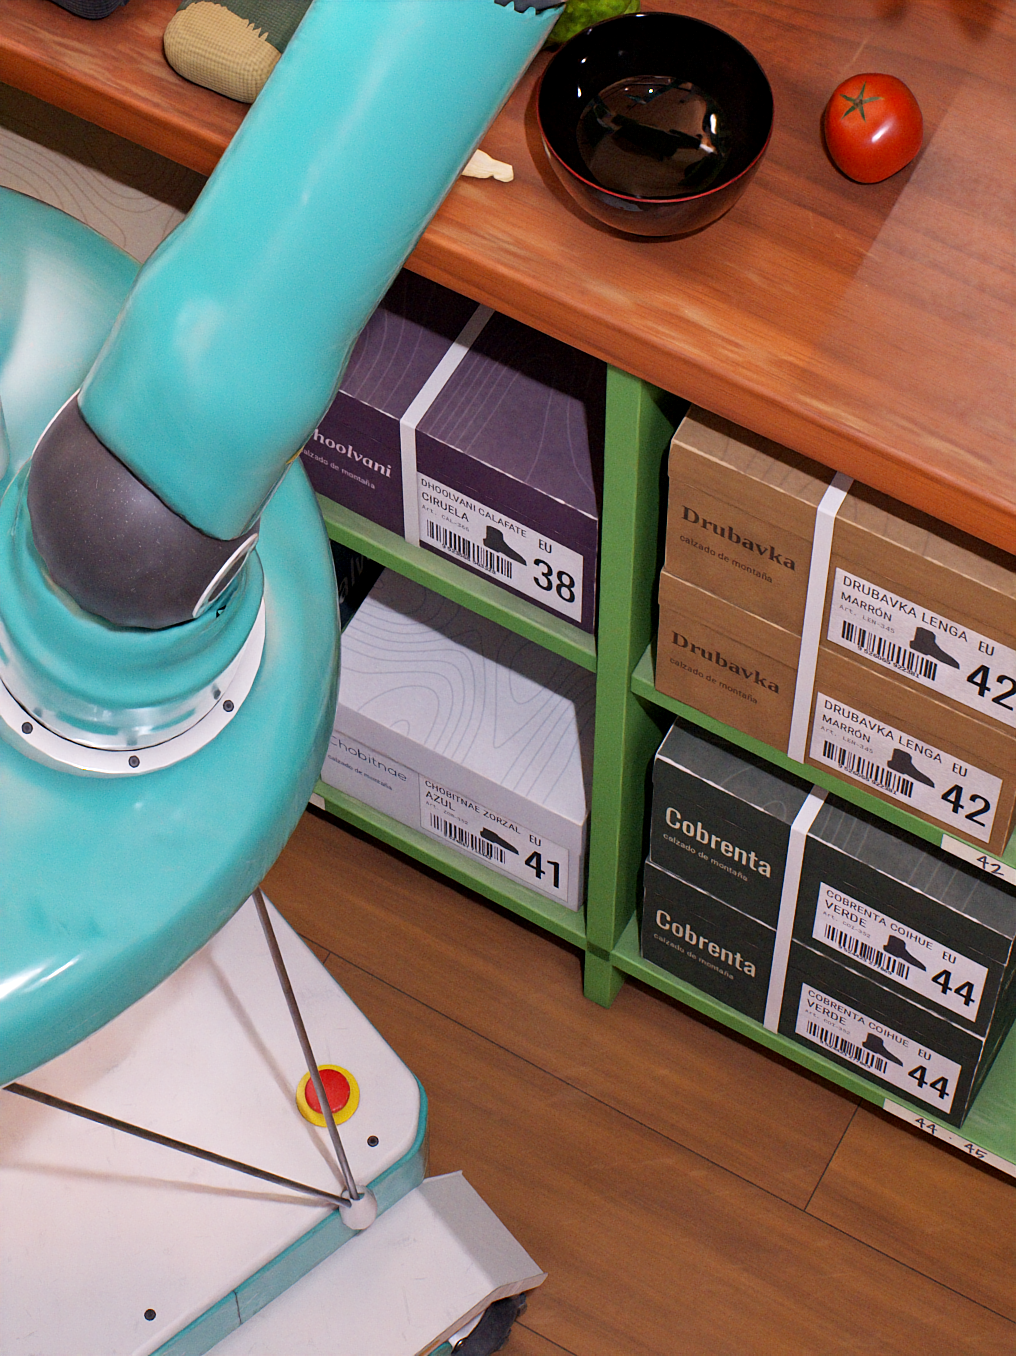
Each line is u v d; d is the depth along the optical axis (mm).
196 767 1506
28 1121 2204
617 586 2055
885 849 2109
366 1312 2156
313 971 2259
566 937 2420
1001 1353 2240
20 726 1500
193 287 1286
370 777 2462
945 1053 2205
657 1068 2424
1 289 1704
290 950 2272
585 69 1916
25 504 1425
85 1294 2116
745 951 2281
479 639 2428
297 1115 2188
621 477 1971
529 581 2151
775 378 1818
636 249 1889
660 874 2281
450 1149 2398
